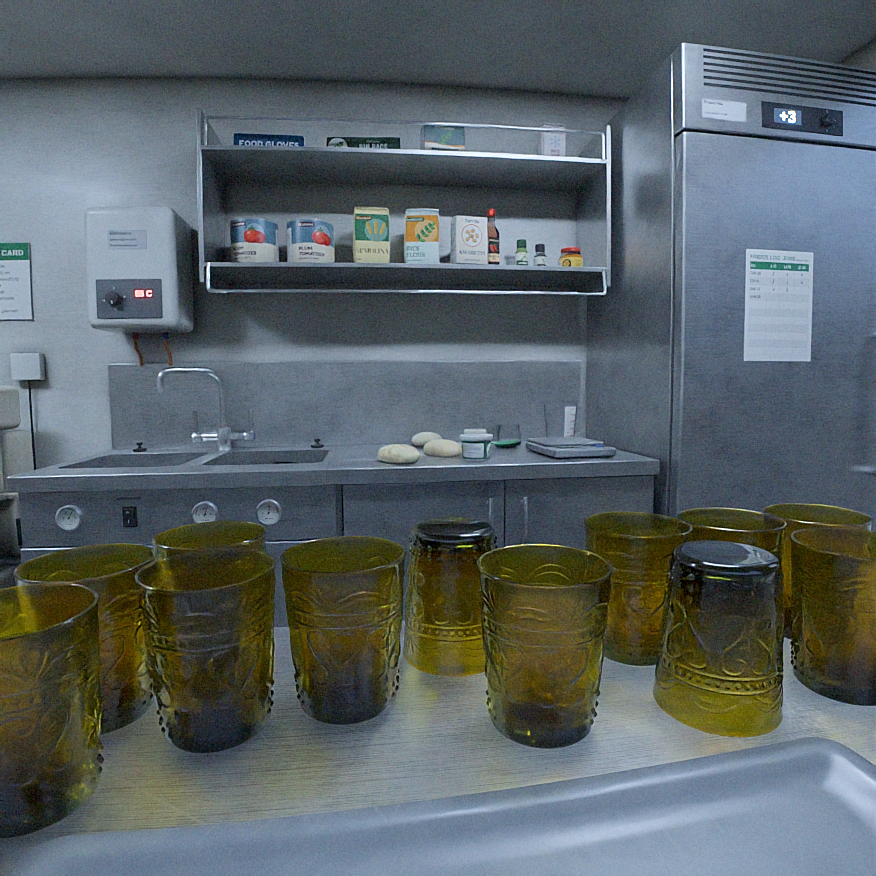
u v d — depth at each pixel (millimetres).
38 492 1344
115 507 1370
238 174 1813
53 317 1846
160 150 1839
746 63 1389
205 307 1905
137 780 283
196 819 257
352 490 1439
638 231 1647
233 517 1408
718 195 1411
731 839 228
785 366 1478
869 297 1492
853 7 1441
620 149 1741
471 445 1521
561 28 1601
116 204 1838
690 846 226
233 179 1856
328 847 229
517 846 230
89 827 248
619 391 1810
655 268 1556
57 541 1360
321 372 1961
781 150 1422
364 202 1938
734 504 1496
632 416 1723
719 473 1482
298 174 1829
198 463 1537
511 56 1751
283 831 234
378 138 1740
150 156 1837
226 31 1587
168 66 1755
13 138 1775
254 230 1704
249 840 228
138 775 287
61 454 1889
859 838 223
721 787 261
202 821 256
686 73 1372
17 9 1418
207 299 1904
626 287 1738
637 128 1623
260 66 1782
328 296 1953
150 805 265
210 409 1926
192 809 263
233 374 1925
